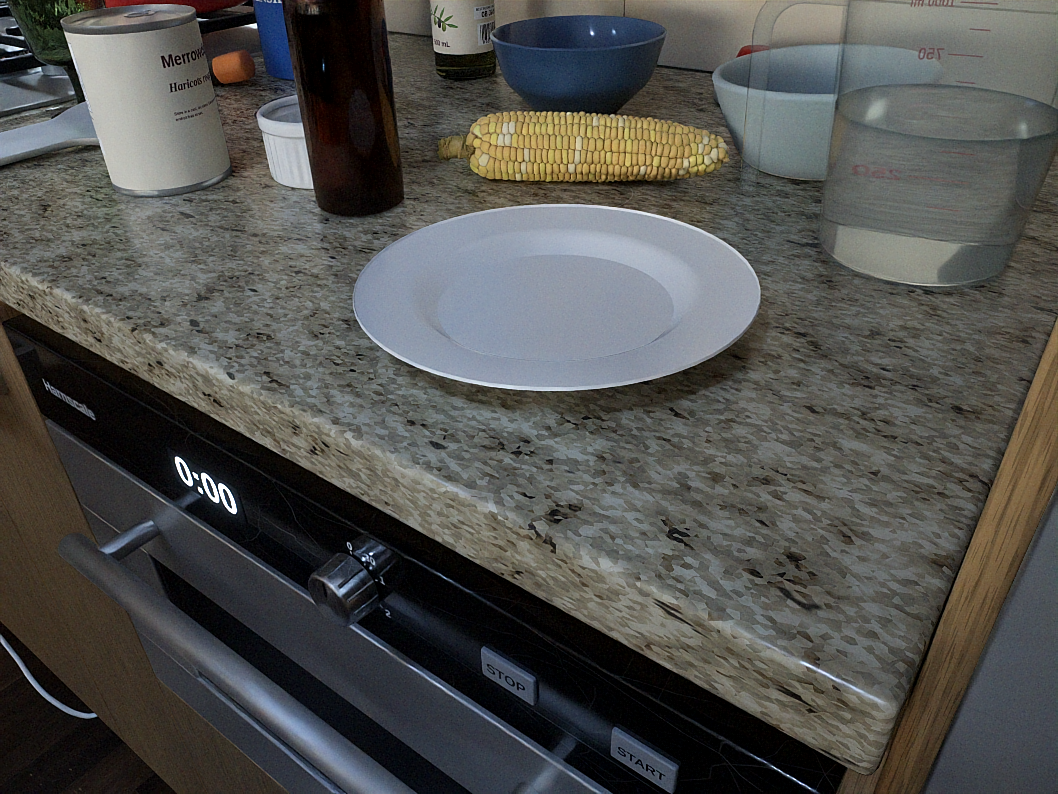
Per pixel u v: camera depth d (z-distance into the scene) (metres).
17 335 0.575
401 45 0.995
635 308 0.409
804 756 0.291
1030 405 0.199
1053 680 0.204
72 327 0.466
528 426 0.337
